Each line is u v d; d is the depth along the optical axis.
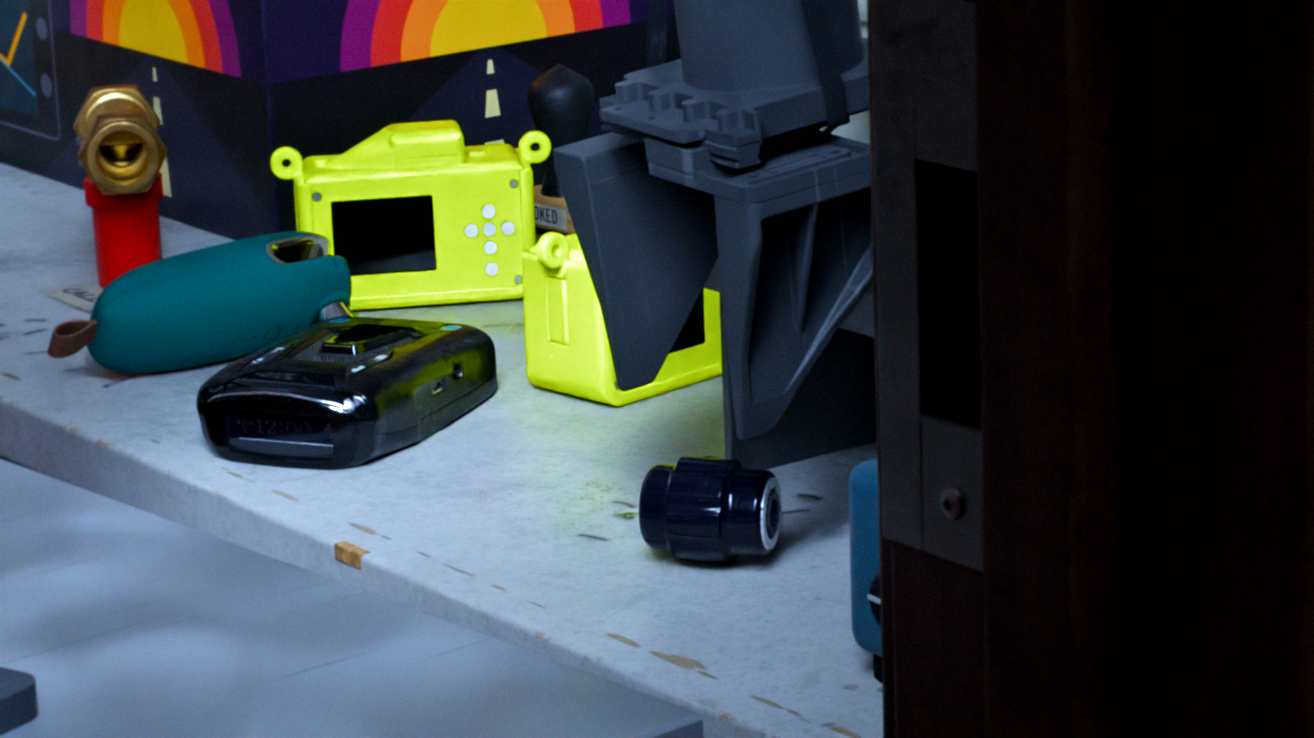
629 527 1.255
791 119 1.150
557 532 1.252
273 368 1.350
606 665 1.129
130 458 1.361
